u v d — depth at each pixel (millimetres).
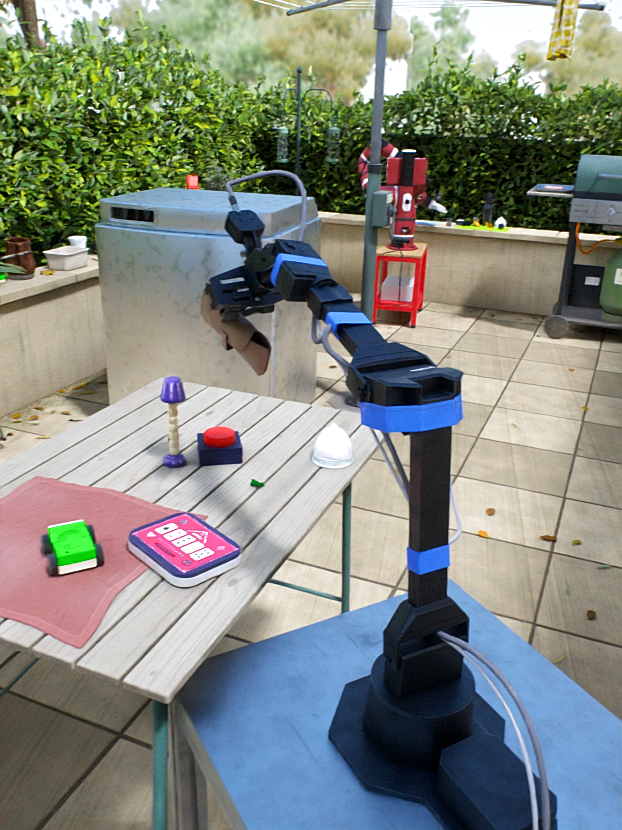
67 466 1387
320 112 5966
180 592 1043
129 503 1263
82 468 1381
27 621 974
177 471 1380
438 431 788
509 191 5637
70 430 1536
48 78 4062
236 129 5654
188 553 1090
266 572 1092
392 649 841
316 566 2380
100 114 4358
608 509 2763
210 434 1410
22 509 1237
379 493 2833
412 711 842
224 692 975
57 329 3645
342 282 5813
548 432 3399
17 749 1684
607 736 922
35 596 1024
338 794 836
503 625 1115
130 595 1034
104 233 2930
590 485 2933
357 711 938
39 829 1506
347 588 1783
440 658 866
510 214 5577
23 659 1953
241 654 1042
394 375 813
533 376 4101
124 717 1779
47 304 3552
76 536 1112
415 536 819
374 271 3416
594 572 2385
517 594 2266
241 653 1044
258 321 2864
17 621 977
